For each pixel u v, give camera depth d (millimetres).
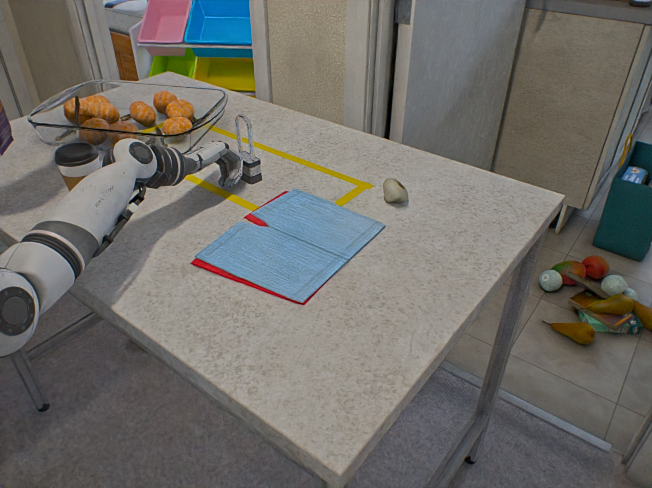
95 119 1079
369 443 550
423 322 682
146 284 743
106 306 710
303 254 792
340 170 1017
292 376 611
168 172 800
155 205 913
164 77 1452
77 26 1908
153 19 2325
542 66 1981
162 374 1648
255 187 964
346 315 693
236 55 2260
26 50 2240
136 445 1448
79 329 1534
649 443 1281
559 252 2162
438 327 675
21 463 1405
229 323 680
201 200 927
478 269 771
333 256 788
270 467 1396
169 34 2349
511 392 1592
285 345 650
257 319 686
